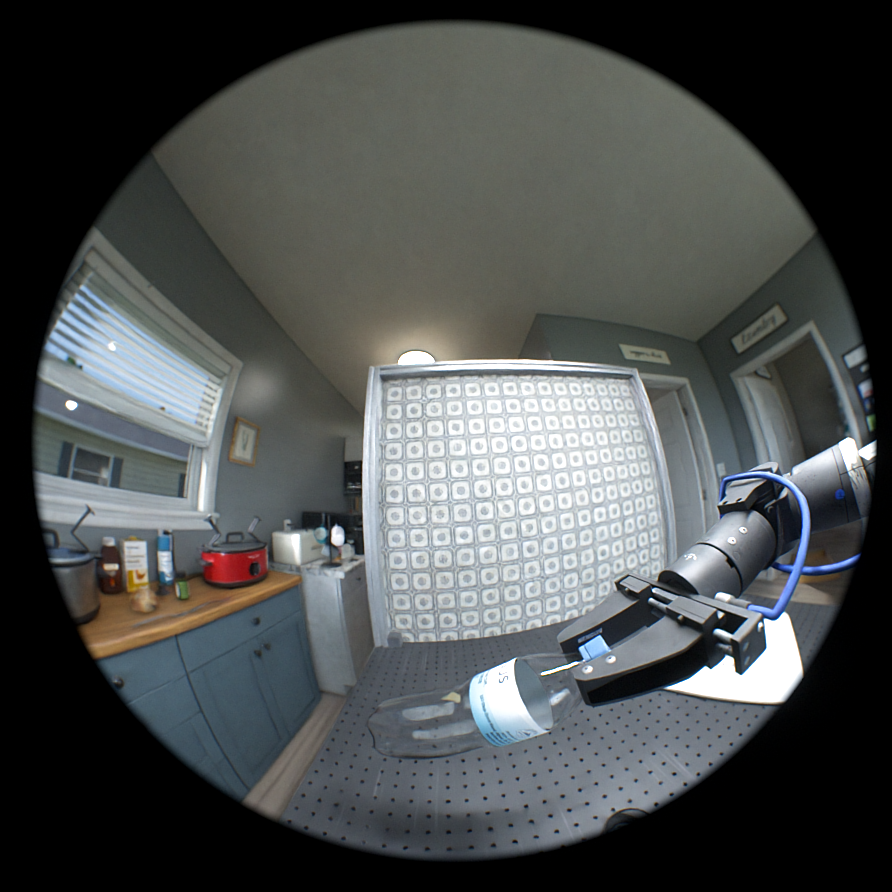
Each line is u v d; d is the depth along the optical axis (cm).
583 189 61.9
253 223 60.0
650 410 74.7
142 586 26.0
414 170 58.6
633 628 10.8
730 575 6.8
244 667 39.2
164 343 49.5
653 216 63.2
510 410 76.1
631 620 11.1
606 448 73.5
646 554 62.4
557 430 74.7
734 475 11.5
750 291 75.4
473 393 77.4
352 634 101.7
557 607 58.0
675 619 7.3
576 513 66.8
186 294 53.3
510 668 10.7
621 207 65.3
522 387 78.8
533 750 14.9
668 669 5.5
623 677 7.1
